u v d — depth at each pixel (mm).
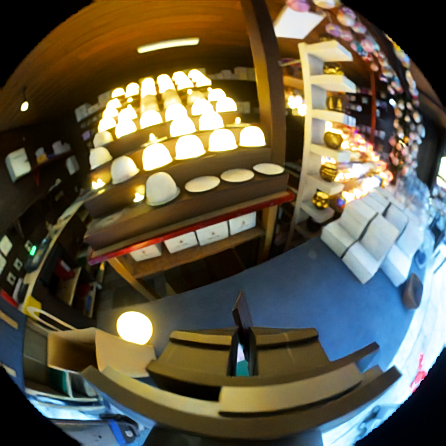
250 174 476
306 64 247
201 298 406
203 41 658
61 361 88
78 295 1091
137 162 496
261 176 483
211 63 1270
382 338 147
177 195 450
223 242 625
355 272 347
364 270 306
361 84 776
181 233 436
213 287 431
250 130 479
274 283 409
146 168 448
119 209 452
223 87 1703
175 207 424
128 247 399
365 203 385
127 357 176
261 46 287
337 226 457
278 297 372
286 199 499
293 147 2829
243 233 650
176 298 412
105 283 1460
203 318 357
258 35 241
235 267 1295
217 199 456
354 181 656
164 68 1152
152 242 419
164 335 321
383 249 267
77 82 498
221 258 1394
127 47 421
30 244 625
